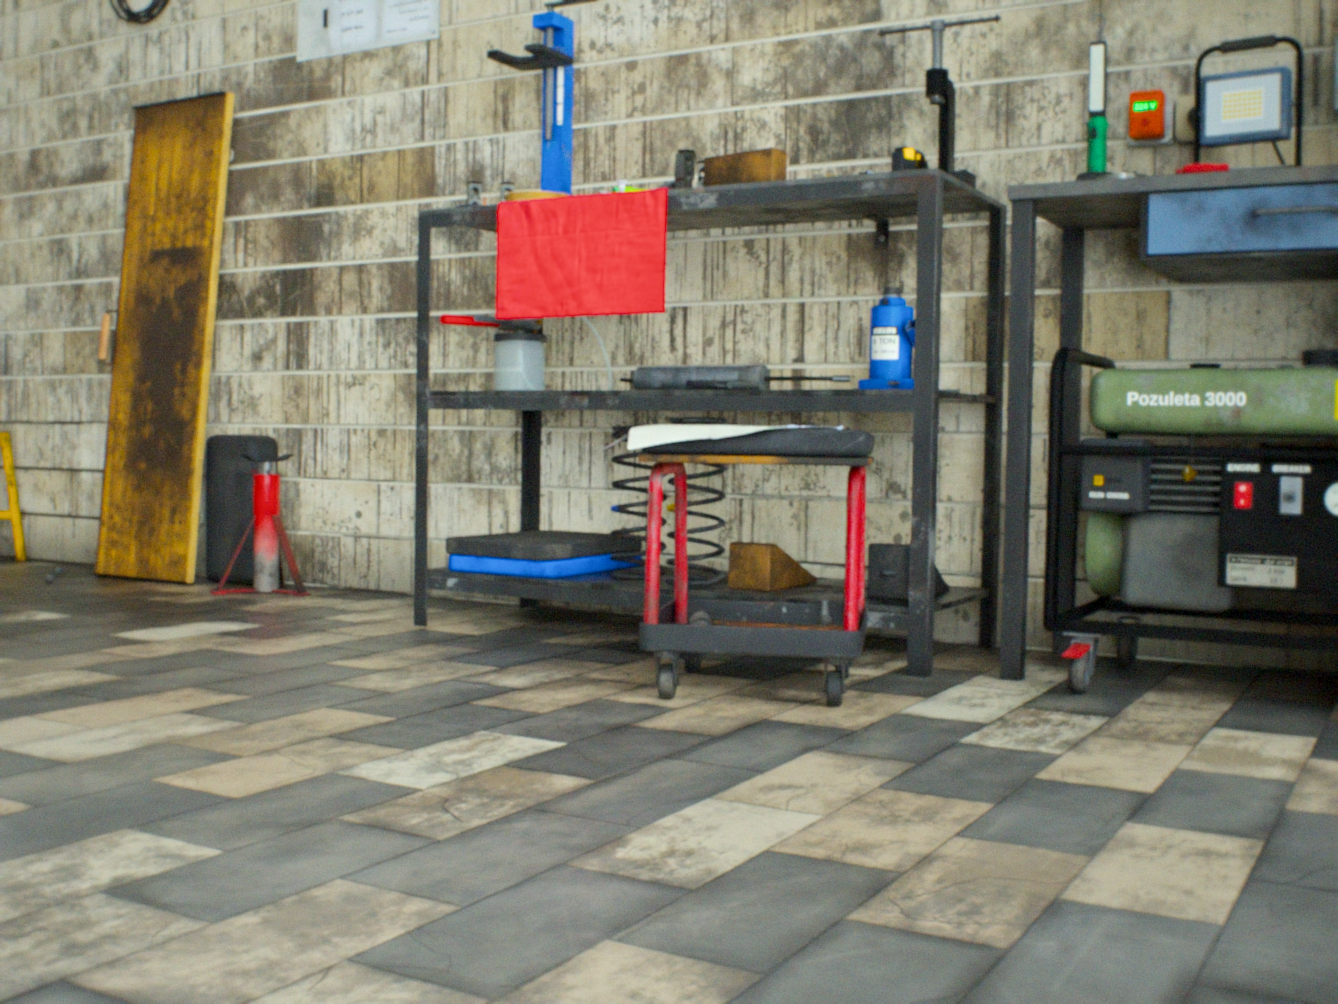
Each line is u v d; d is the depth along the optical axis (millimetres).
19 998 993
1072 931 1179
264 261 3819
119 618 3037
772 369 3078
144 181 3918
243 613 3164
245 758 1760
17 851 1344
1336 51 2409
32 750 1771
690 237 3169
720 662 2593
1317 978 1072
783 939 1154
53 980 1029
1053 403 2299
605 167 3274
